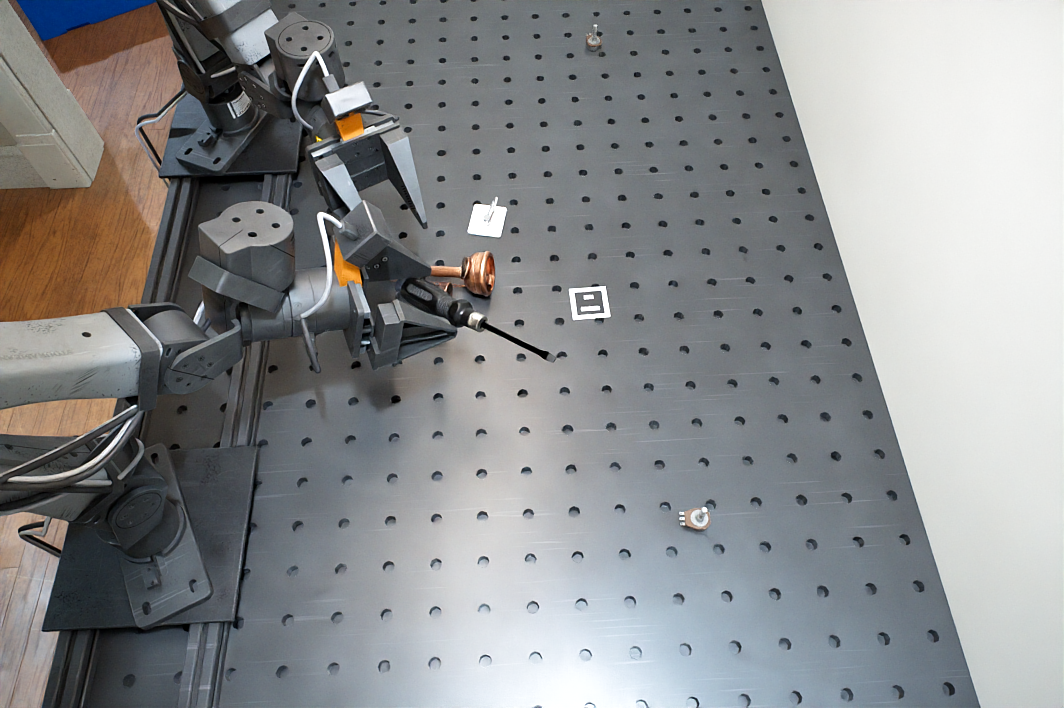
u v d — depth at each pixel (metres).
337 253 0.708
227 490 0.841
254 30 0.859
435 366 0.958
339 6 1.309
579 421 0.920
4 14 1.752
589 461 0.895
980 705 0.762
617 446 0.904
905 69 0.848
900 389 0.893
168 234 1.033
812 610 0.810
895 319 0.897
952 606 0.804
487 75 1.222
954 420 0.784
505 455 0.899
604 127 1.163
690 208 1.083
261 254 0.639
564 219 1.075
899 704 0.764
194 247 1.053
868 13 0.928
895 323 0.897
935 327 0.812
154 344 0.614
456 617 0.808
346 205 0.812
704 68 1.227
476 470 0.890
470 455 0.899
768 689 0.772
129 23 2.425
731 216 1.076
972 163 0.733
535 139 1.151
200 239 0.639
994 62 0.693
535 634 0.799
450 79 1.217
